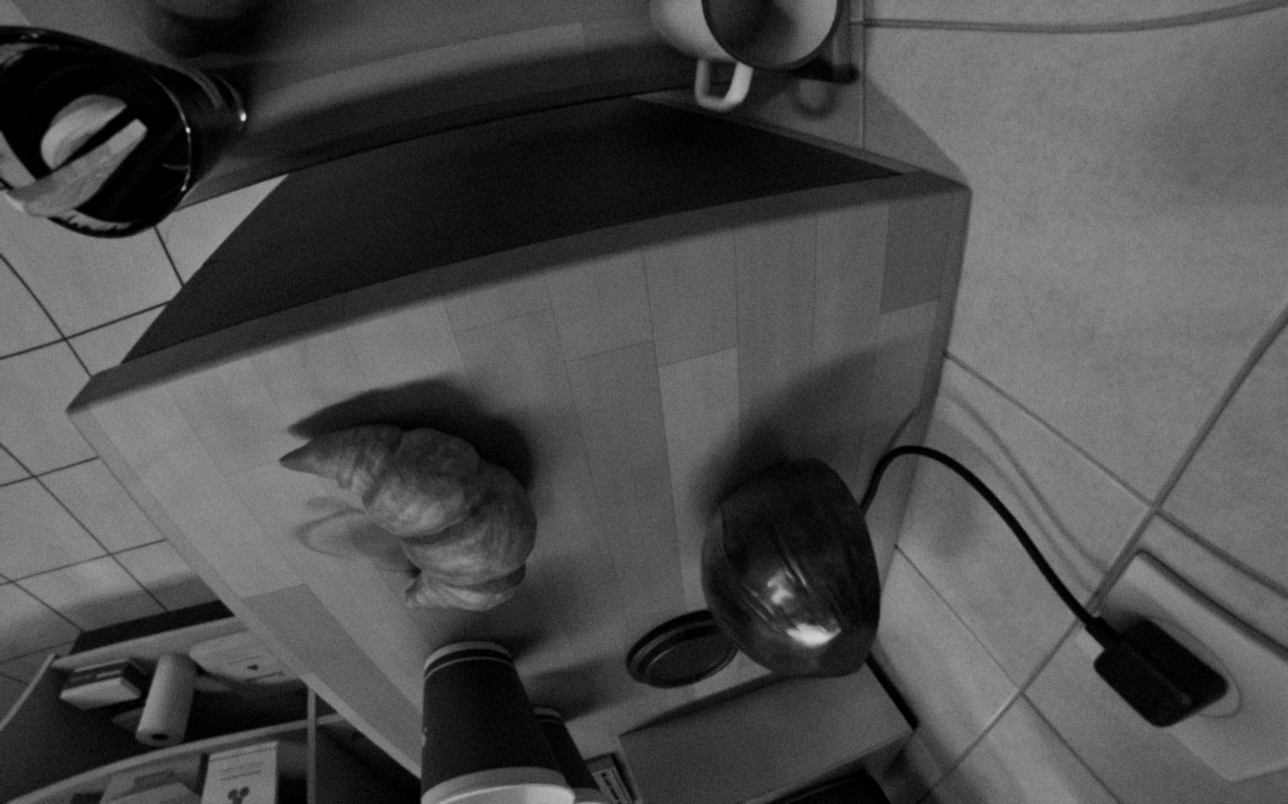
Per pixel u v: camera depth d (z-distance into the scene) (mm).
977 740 407
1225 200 170
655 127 484
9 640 1316
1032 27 214
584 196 326
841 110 365
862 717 499
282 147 313
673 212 285
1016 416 305
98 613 1355
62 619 1329
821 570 263
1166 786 252
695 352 289
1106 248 219
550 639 393
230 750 985
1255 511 187
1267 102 155
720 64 360
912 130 311
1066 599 264
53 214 186
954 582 400
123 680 1245
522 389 273
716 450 332
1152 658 214
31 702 1176
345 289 260
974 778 416
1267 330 171
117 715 1321
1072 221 232
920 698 481
